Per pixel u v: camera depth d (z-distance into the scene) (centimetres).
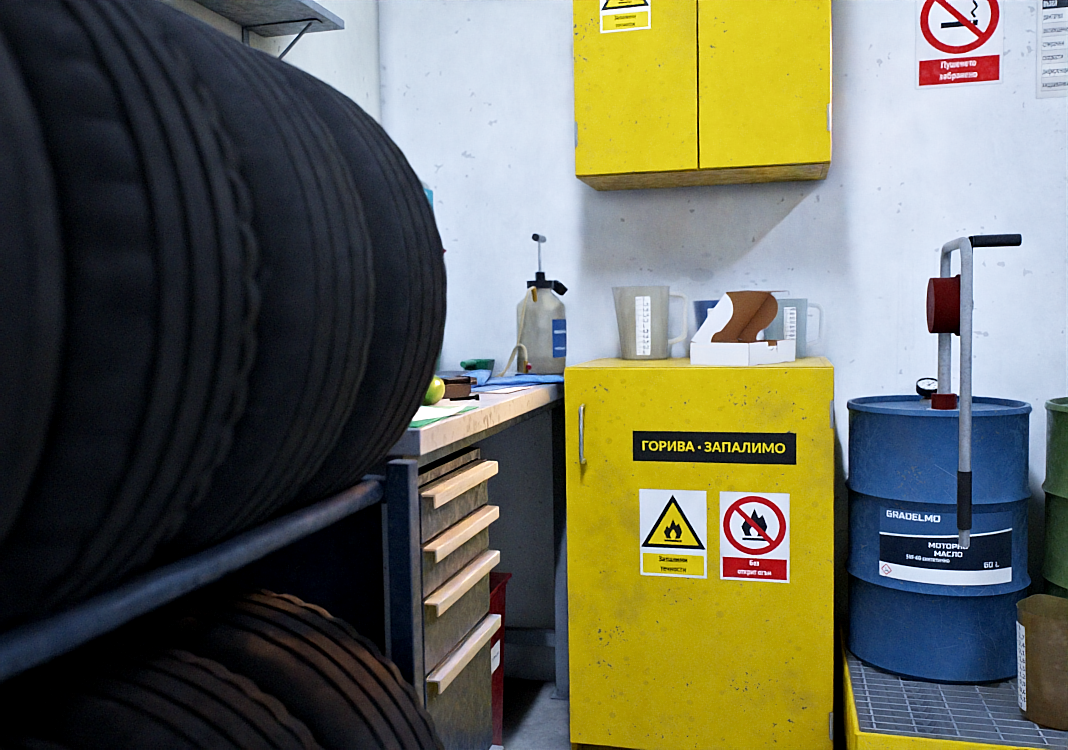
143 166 68.4
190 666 110.2
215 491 90.3
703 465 213.8
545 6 262.6
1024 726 187.5
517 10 264.7
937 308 203.5
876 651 215.5
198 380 74.4
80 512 67.9
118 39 72.6
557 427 258.1
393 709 125.2
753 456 210.7
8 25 64.3
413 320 115.7
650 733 220.9
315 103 111.4
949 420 202.8
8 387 55.9
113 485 70.7
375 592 155.3
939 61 237.6
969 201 238.1
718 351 219.4
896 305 244.1
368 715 120.3
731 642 214.7
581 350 266.2
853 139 244.2
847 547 251.1
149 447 71.2
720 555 214.0
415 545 136.5
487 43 267.5
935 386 231.4
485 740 187.6
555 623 261.9
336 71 249.2
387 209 111.6
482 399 187.3
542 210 266.5
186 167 72.9
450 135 272.1
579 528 222.2
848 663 224.3
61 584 72.6
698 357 223.1
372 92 271.0
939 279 206.5
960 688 205.7
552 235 266.3
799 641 210.8
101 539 72.3
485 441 275.3
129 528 75.2
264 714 107.7
